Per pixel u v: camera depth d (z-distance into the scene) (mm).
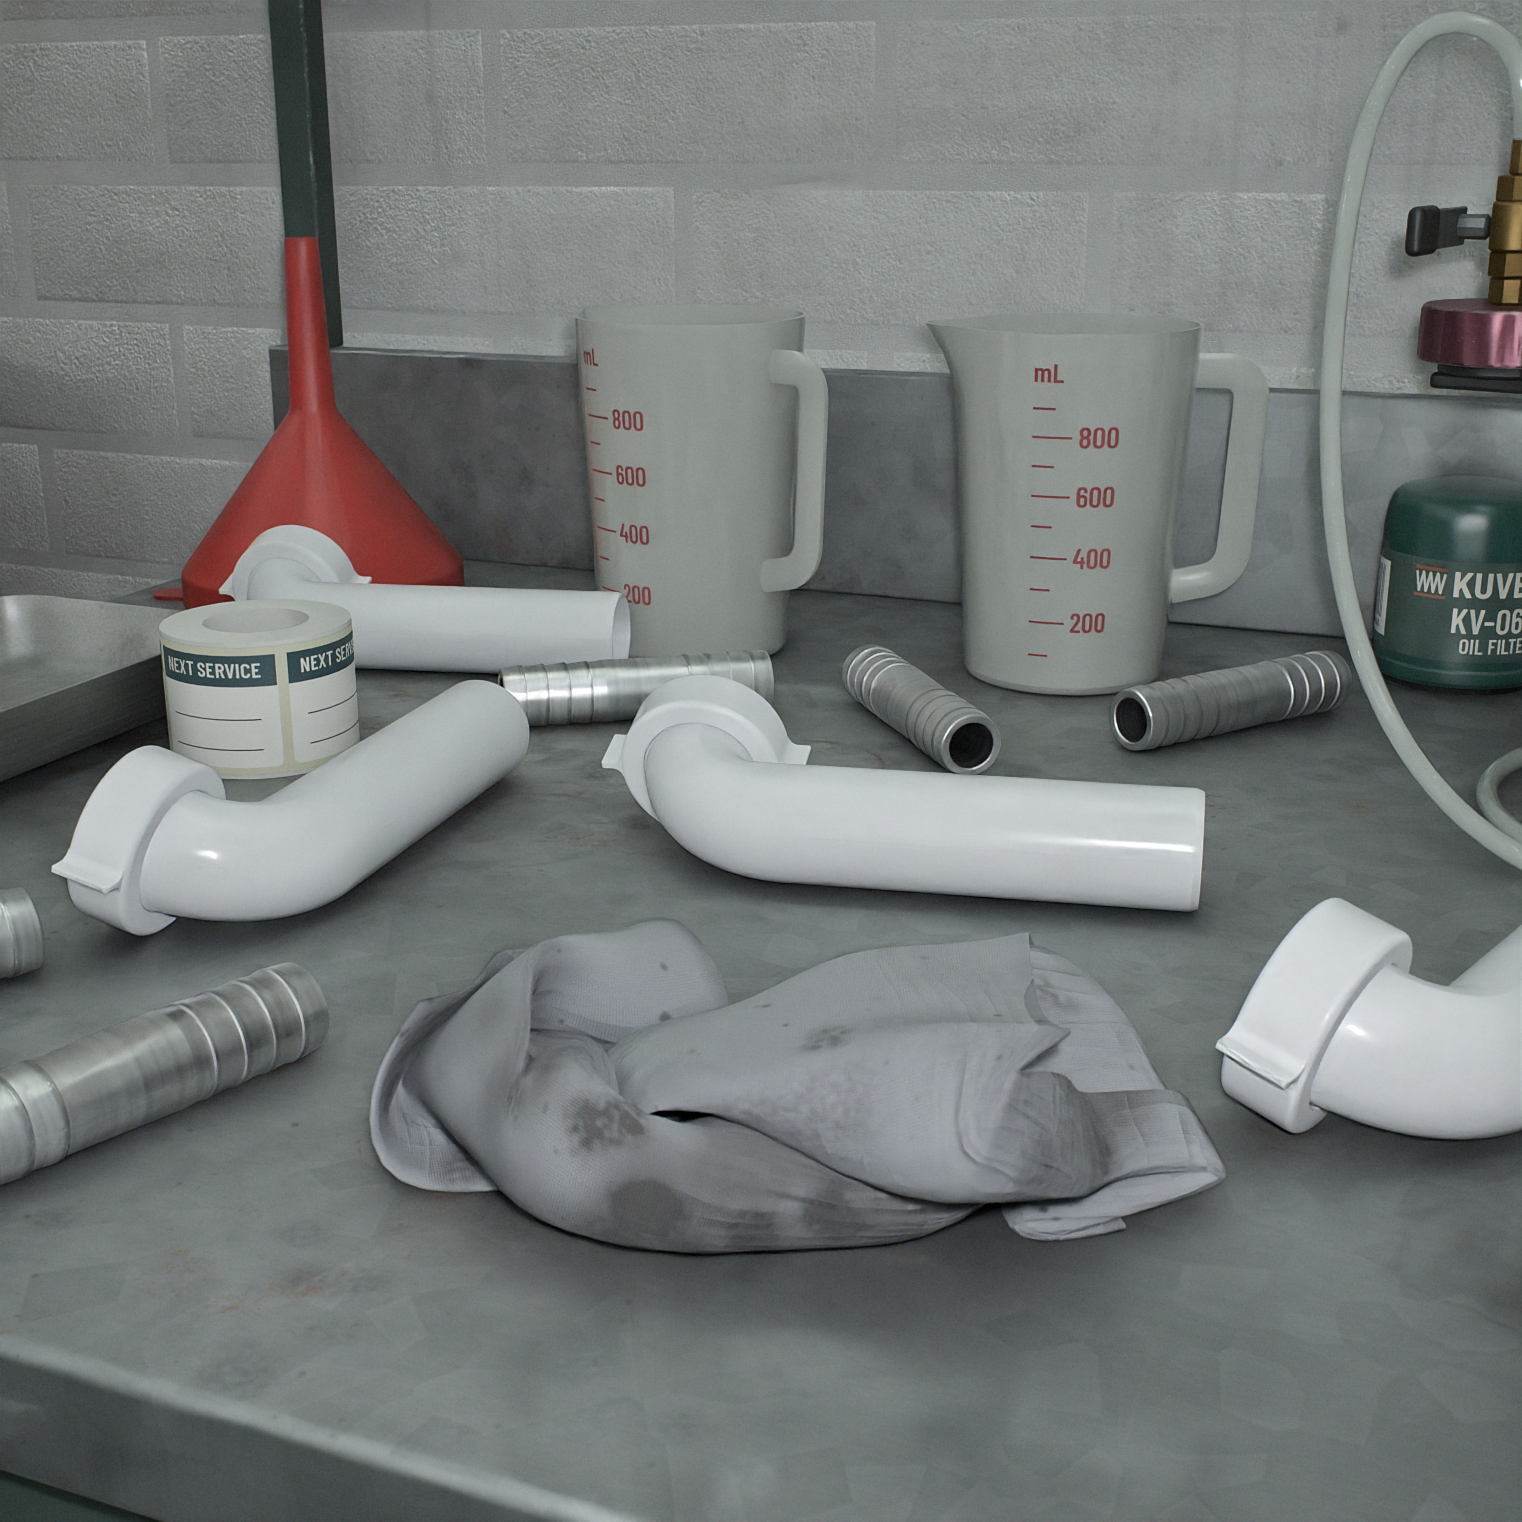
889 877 640
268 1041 516
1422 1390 395
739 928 625
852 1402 392
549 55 1111
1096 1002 474
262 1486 392
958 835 629
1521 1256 442
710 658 844
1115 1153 447
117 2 1213
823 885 655
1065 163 1018
